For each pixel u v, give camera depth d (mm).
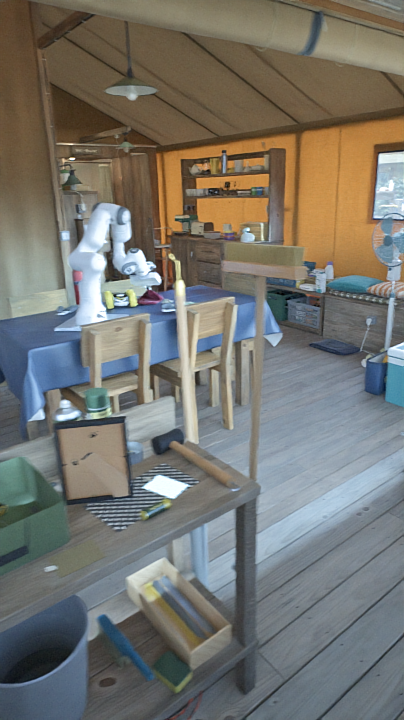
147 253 6755
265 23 1551
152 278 3107
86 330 2338
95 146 6629
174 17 1374
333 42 1759
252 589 1358
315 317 5102
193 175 6408
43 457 1290
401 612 1749
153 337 2728
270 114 5136
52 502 1114
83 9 1249
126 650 1340
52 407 2550
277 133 5423
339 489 2469
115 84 2561
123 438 1172
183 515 1150
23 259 3774
